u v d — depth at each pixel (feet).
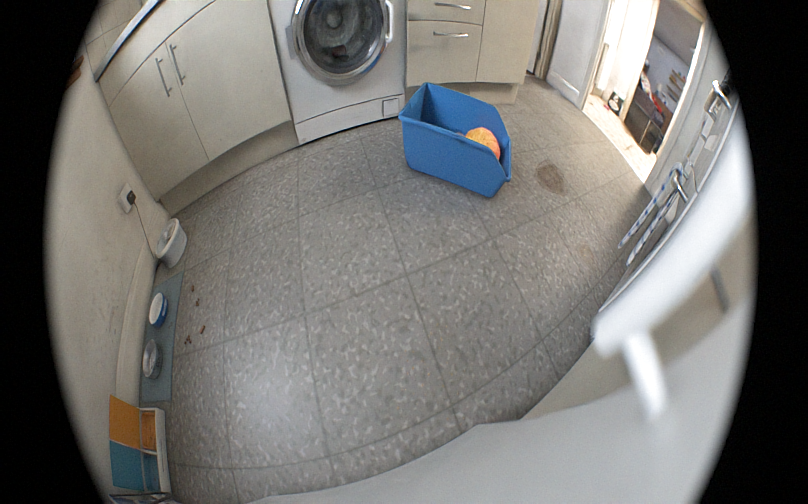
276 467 1.246
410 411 1.561
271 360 1.712
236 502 0.983
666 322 0.357
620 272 2.098
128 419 0.684
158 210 2.319
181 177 2.374
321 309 1.984
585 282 2.062
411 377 1.698
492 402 1.559
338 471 1.301
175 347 1.599
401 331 1.894
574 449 0.291
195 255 2.273
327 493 0.979
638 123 4.614
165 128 1.758
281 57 2.260
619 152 3.996
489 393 1.599
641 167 3.863
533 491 0.272
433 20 2.633
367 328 1.906
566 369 1.611
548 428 0.498
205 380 1.503
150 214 2.081
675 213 0.777
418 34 2.717
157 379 1.326
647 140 4.341
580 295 1.985
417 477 0.819
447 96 2.906
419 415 1.544
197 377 1.497
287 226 2.486
